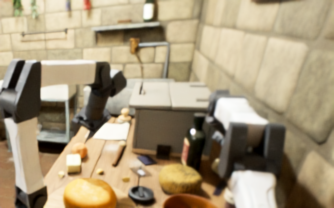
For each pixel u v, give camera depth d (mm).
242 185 489
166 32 2270
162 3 2189
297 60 625
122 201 764
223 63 1281
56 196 811
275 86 719
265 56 805
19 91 515
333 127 486
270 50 775
